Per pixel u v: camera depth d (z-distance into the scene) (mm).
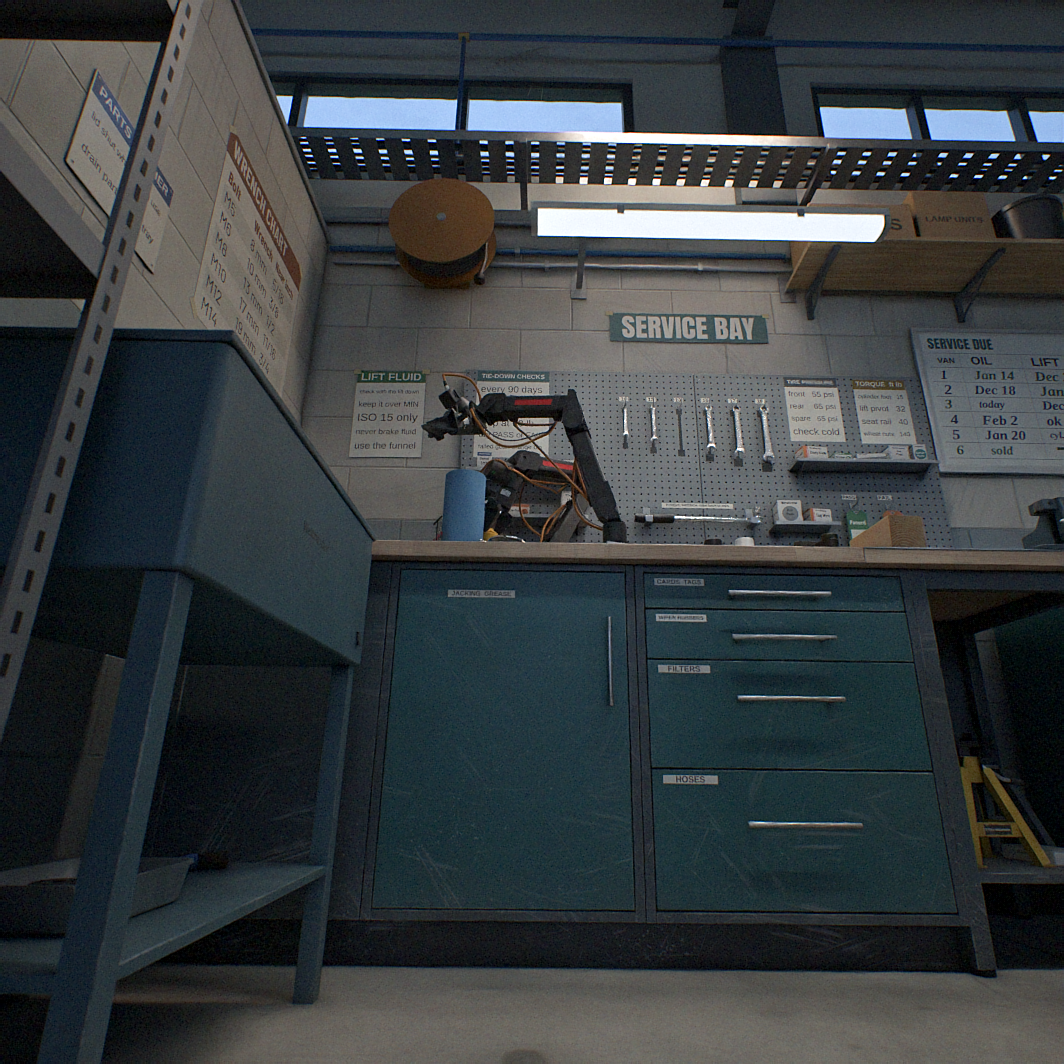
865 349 2622
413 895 1395
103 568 702
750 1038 1036
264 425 890
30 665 1175
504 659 1562
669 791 1470
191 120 1682
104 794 632
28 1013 1101
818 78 3236
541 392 2507
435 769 1479
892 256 2486
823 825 1410
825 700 1498
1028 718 2026
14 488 722
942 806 1467
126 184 747
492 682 1544
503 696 1533
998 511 2398
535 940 1414
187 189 1668
